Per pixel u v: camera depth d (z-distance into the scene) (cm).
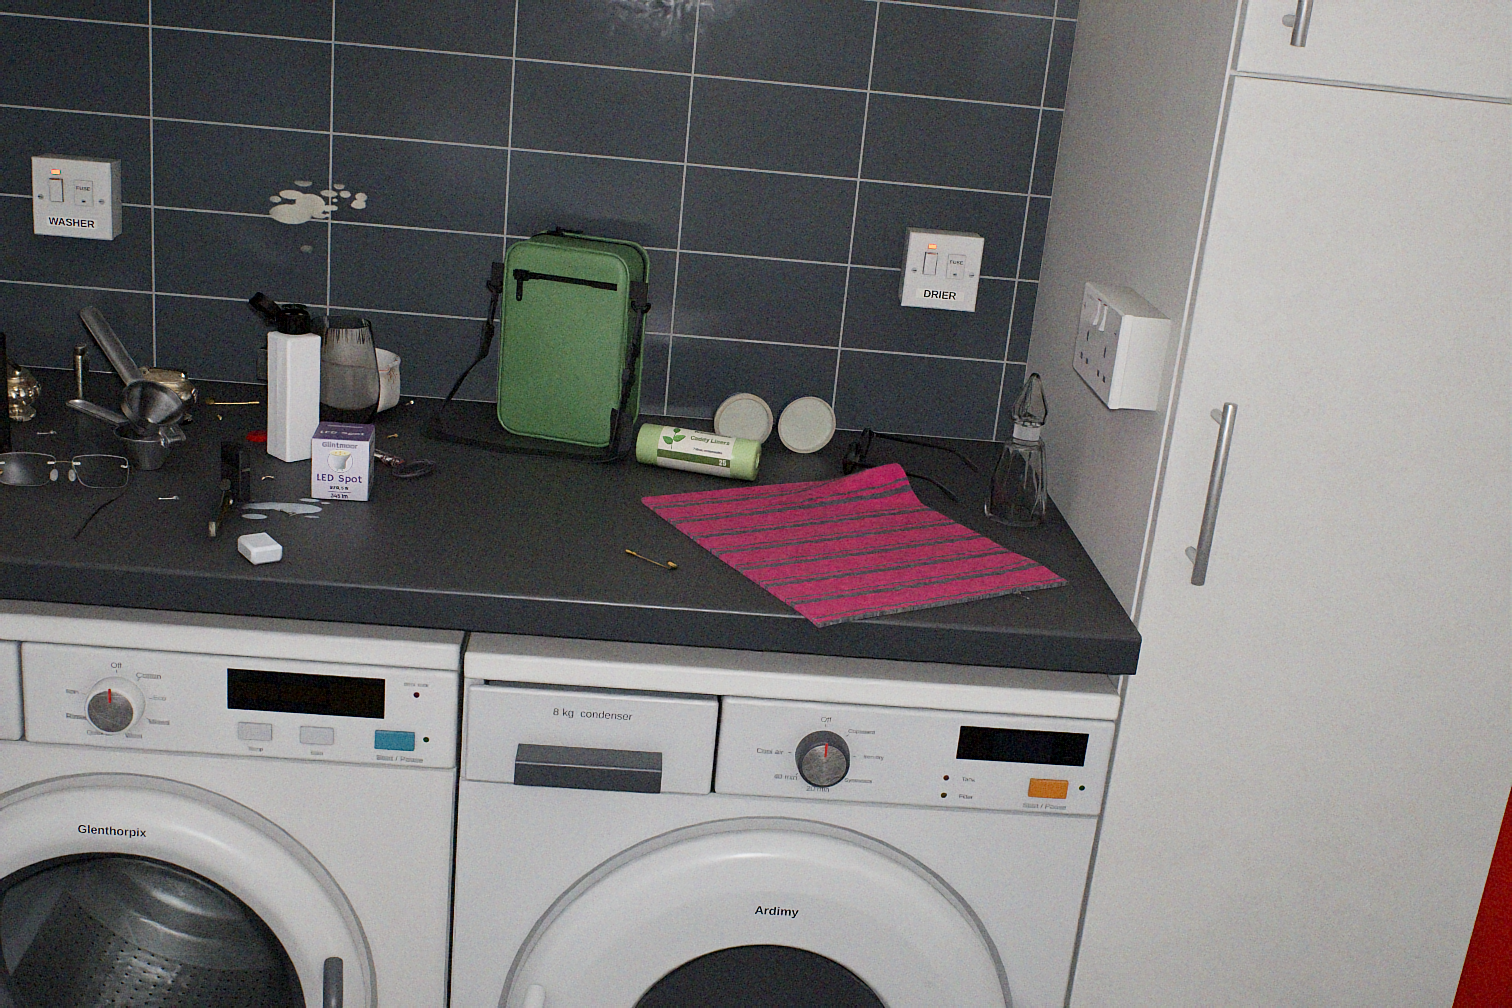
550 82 200.1
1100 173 186.4
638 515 177.8
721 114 202.3
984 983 168.4
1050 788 164.8
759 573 164.1
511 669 158.3
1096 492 178.7
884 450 209.2
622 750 161.5
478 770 161.5
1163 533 158.5
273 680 159.1
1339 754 167.1
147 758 161.8
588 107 201.3
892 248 208.6
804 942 165.3
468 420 204.3
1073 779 165.1
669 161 203.8
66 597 152.3
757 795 164.0
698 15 198.6
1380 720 166.1
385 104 200.0
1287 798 168.3
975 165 205.8
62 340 206.9
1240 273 150.9
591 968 164.8
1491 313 153.3
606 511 178.1
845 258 208.7
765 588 161.3
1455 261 151.6
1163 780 167.0
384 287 206.9
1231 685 164.0
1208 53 152.5
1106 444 176.3
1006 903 169.9
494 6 197.0
